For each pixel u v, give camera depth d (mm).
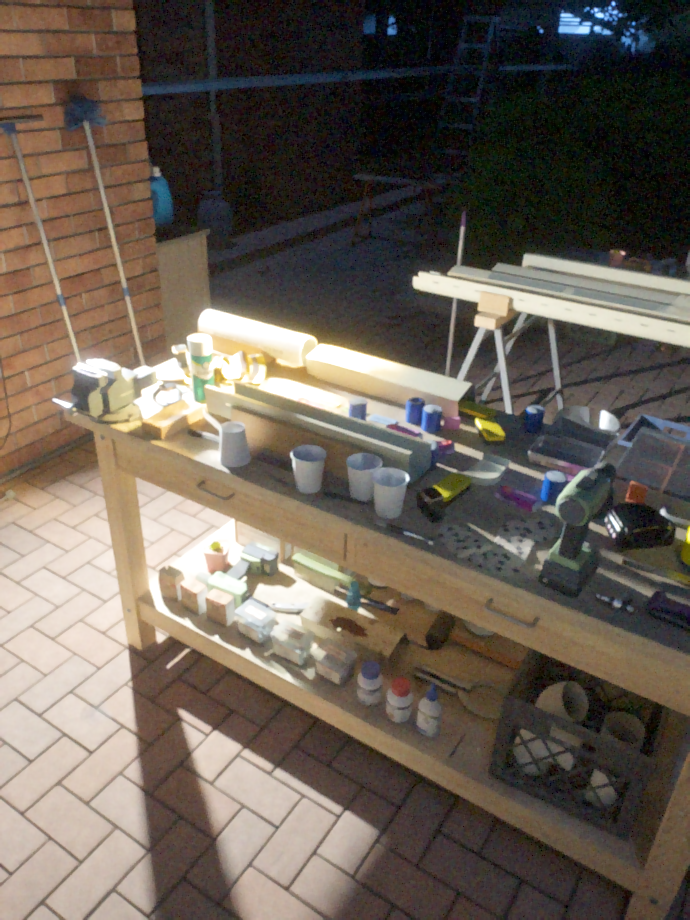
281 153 7744
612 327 2949
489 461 1824
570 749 1639
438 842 1898
